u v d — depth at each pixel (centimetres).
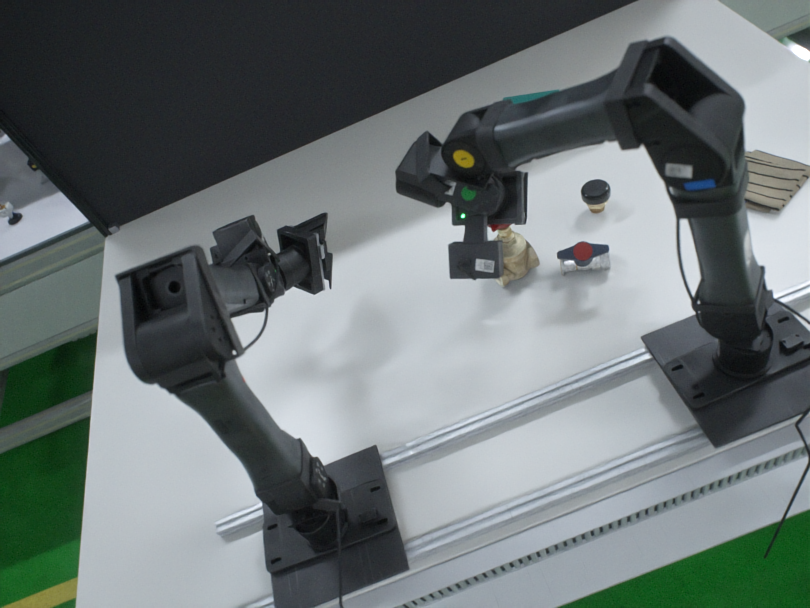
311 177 141.6
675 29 135.1
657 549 137.9
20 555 215.8
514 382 95.6
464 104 141.2
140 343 61.1
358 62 138.7
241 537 93.5
